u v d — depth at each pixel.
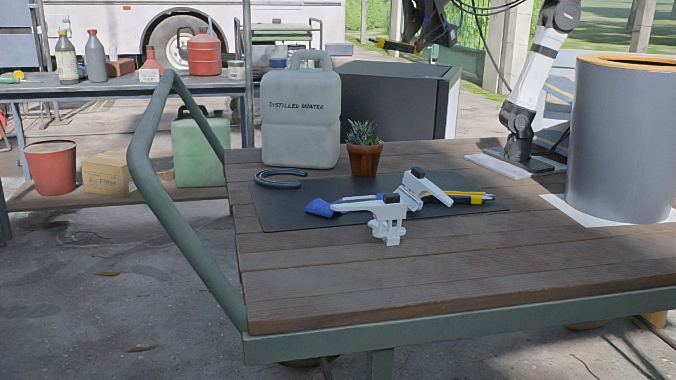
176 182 2.852
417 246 0.951
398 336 0.792
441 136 2.208
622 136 1.002
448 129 2.317
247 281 0.829
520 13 5.998
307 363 1.728
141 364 1.766
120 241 2.620
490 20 6.639
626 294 0.865
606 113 1.009
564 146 1.440
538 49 1.291
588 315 0.862
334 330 0.764
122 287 2.219
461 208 1.114
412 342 0.802
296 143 1.325
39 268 2.354
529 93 1.322
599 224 1.052
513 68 6.572
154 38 6.399
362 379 1.717
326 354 0.775
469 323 0.813
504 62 6.396
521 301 0.823
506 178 1.306
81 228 2.753
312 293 0.800
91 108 5.435
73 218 2.870
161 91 1.043
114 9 6.168
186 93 1.401
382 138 2.292
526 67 1.321
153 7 6.251
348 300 0.783
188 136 2.764
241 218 1.054
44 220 2.838
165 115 5.216
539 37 1.296
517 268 0.881
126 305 2.094
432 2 1.159
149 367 1.753
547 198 1.182
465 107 5.795
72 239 2.631
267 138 1.332
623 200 1.043
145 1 6.191
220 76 2.742
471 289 0.817
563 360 1.818
